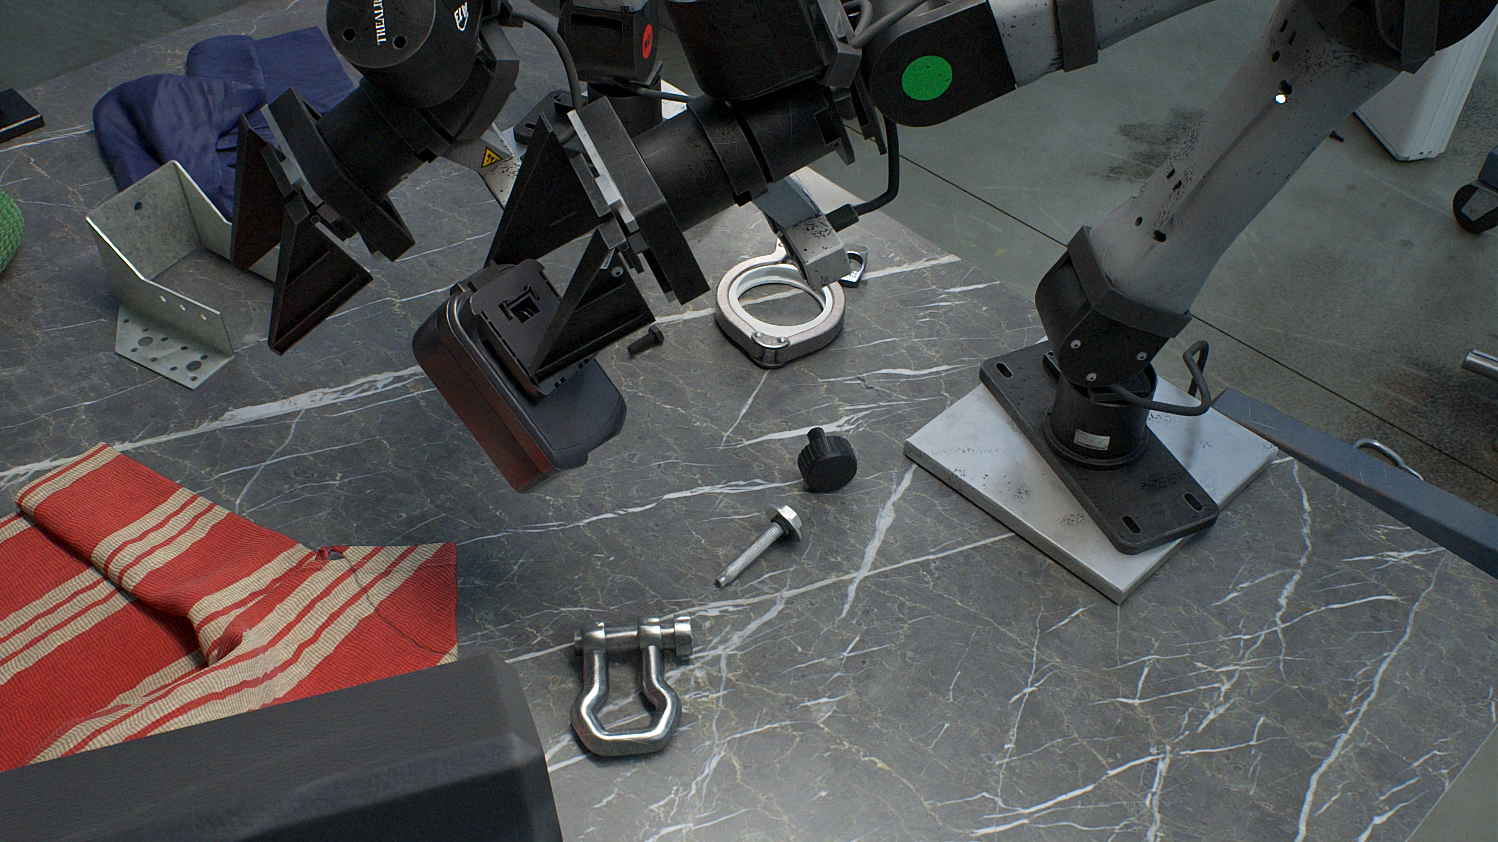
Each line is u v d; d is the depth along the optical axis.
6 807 0.082
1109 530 0.905
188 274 1.109
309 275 0.821
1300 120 0.763
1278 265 2.504
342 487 0.954
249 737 0.088
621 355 1.048
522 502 0.946
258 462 0.970
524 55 1.339
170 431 0.990
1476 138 2.786
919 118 0.743
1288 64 0.752
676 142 0.733
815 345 1.044
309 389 1.020
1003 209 2.611
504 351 0.758
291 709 0.093
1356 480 1.909
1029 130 2.792
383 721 0.085
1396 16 0.704
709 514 0.940
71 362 1.038
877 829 0.781
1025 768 0.809
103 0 3.115
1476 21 0.711
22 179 1.195
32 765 0.092
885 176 2.680
